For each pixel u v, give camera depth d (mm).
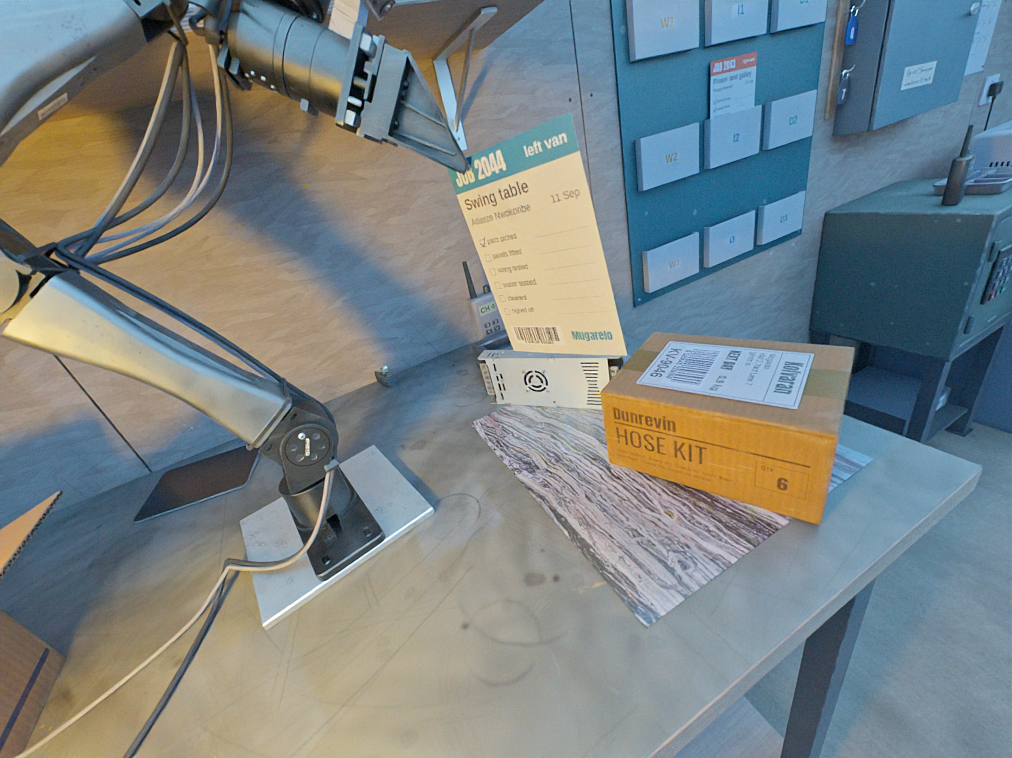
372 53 330
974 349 1452
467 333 898
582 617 340
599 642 320
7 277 281
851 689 958
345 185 703
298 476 431
